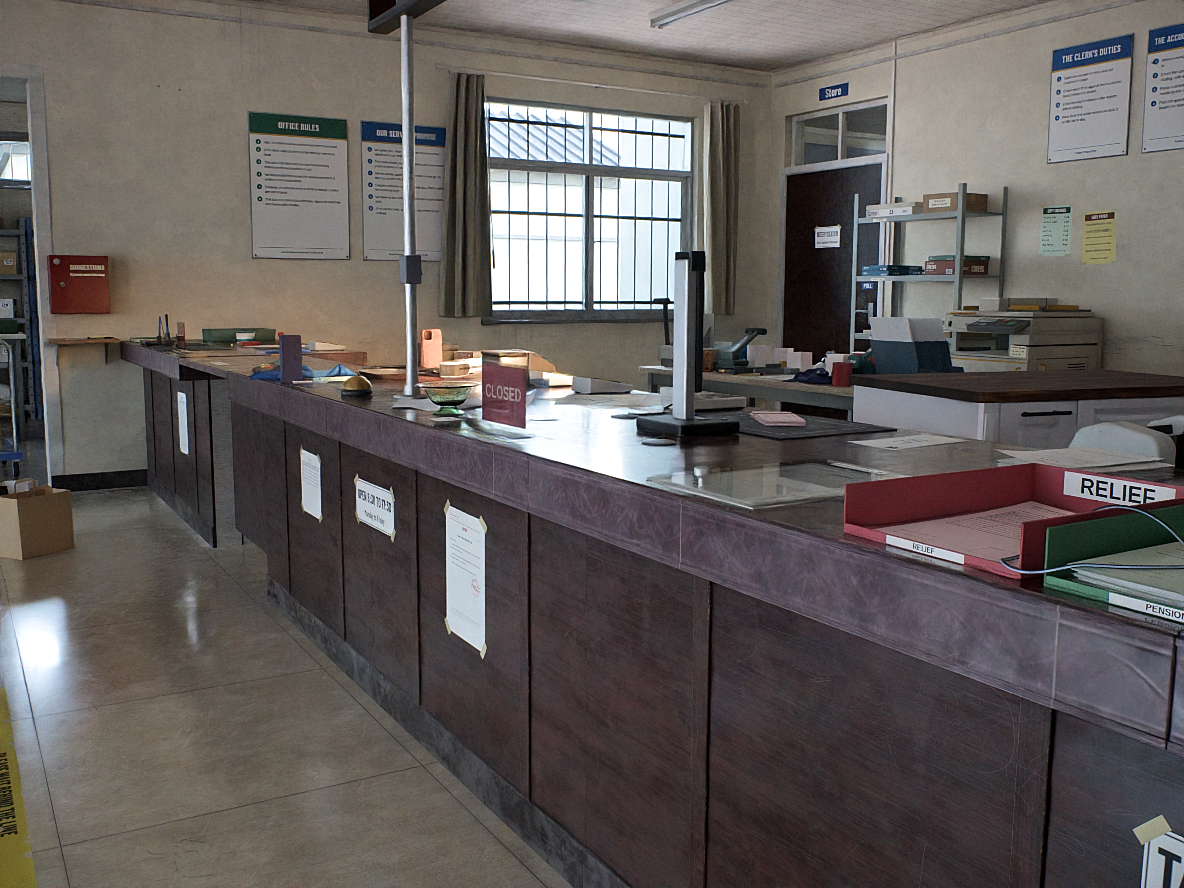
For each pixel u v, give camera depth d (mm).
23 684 3163
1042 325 5834
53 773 2577
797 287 8374
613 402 2782
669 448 1970
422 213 7130
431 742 2695
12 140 9970
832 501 1471
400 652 2864
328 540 3359
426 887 2095
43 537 4722
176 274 6404
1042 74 6406
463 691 2516
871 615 1206
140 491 6256
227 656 3425
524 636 2210
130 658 3398
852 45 7554
